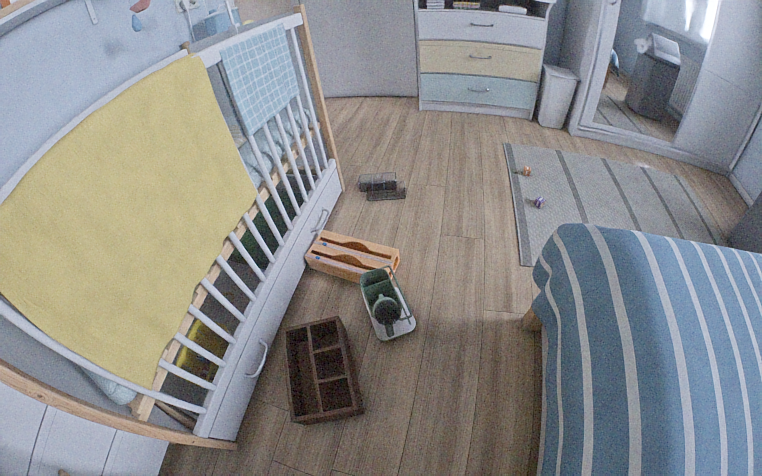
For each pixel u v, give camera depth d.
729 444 0.134
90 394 0.341
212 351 0.882
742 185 1.101
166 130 0.435
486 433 0.678
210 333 0.925
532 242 1.110
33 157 0.423
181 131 0.467
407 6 1.640
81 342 0.276
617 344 0.359
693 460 0.154
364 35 1.889
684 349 0.266
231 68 0.571
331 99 2.371
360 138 1.811
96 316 0.323
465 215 1.259
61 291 0.258
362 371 0.855
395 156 1.624
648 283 0.363
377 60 2.035
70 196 0.263
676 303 0.319
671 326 0.299
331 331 0.914
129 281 0.387
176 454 0.650
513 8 1.298
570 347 0.468
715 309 0.286
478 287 1.013
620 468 0.233
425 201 1.345
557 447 0.393
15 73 0.285
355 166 1.596
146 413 0.426
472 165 1.504
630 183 1.299
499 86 1.700
